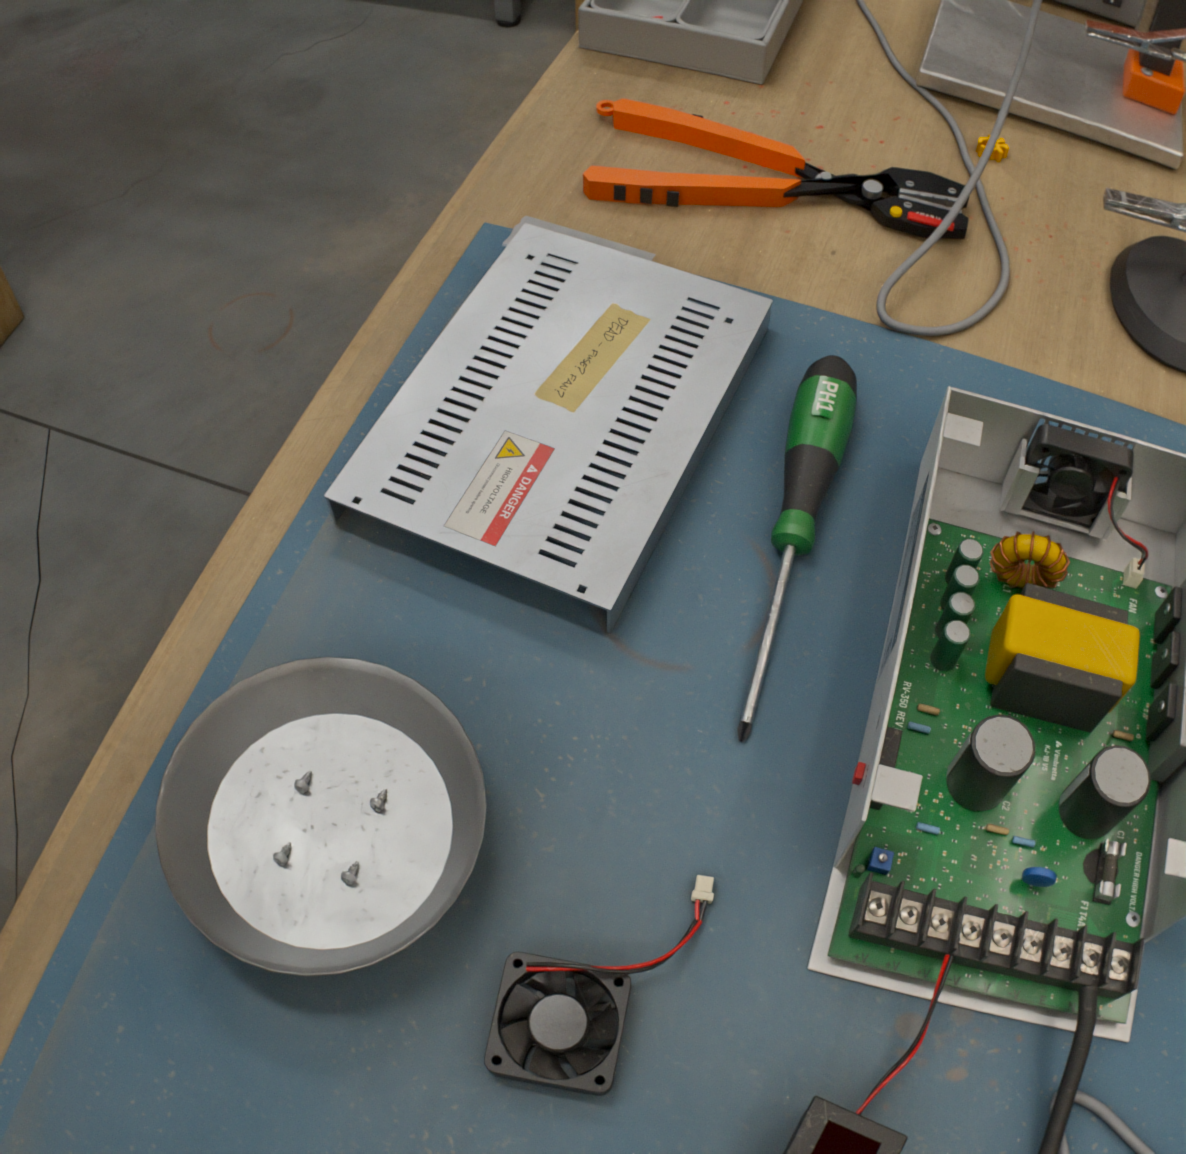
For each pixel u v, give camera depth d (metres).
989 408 0.428
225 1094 0.334
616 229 0.544
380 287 1.727
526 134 0.585
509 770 0.396
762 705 0.410
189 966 0.356
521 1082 0.340
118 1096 0.331
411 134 1.934
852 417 0.462
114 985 0.351
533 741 0.402
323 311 1.701
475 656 0.420
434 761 0.387
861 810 0.344
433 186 1.855
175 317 1.700
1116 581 0.429
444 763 0.383
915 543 0.401
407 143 1.920
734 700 0.411
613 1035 0.341
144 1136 0.324
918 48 0.640
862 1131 0.312
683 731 0.405
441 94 2.000
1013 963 0.339
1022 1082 0.337
